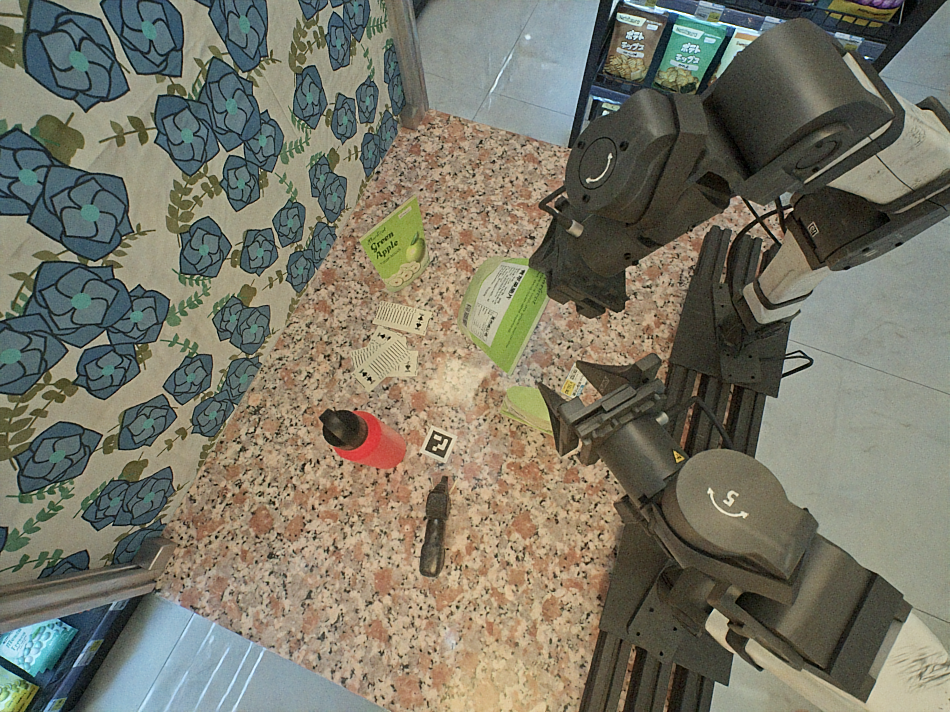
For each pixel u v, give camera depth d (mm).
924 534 1409
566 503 728
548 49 2174
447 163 973
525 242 900
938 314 1660
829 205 408
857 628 245
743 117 249
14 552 506
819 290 1703
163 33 462
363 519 726
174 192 534
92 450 552
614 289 369
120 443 586
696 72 1334
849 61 253
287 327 846
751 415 738
